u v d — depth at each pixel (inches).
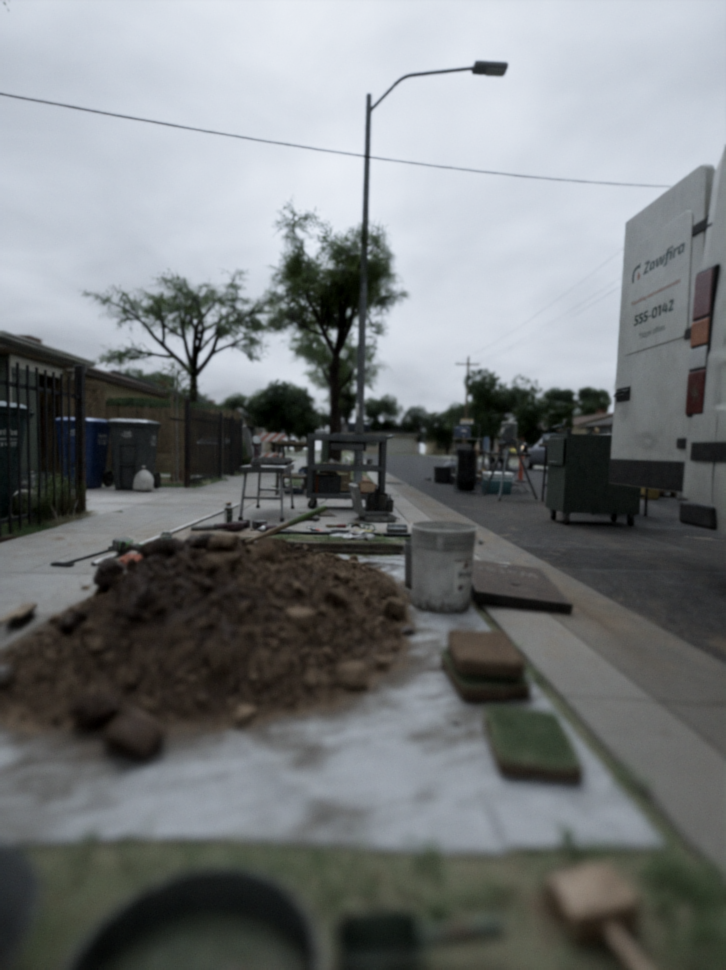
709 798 42.76
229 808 40.29
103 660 58.31
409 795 42.44
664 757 48.38
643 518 236.96
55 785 42.39
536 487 428.66
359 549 152.11
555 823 39.65
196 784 43.03
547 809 41.16
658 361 134.02
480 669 58.50
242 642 62.11
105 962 28.15
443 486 408.37
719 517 107.96
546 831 38.76
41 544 136.57
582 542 167.64
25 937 25.39
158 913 30.49
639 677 66.68
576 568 129.25
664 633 83.64
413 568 92.99
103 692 51.56
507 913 32.02
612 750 49.01
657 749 49.68
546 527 199.17
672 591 109.84
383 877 34.44
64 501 183.45
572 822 39.83
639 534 188.29
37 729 50.38
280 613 71.07
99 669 57.81
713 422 109.53
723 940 30.49
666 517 243.49
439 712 55.89
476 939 28.38
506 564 112.51
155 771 44.22
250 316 620.04
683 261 124.82
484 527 194.43
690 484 116.36
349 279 375.16
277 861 34.55
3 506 171.99
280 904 30.50
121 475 293.65
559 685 62.40
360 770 45.55
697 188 120.80
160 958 28.61
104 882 33.42
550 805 41.64
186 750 47.74
